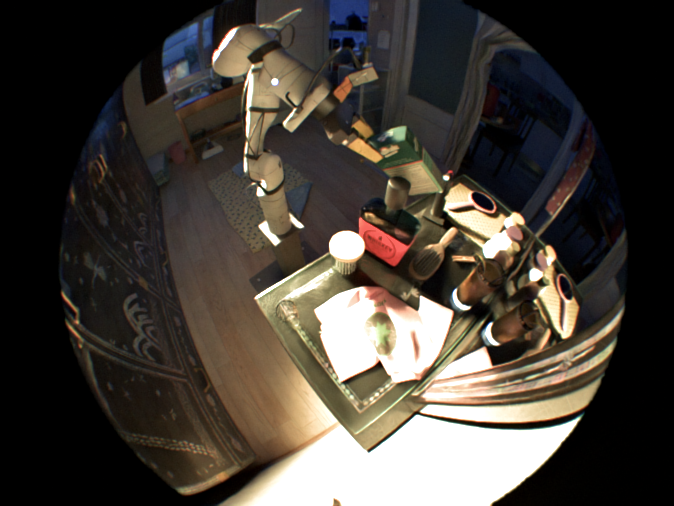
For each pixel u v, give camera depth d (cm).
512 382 14.0
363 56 133.8
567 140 72.8
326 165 195.4
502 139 173.5
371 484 20.8
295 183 178.4
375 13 111.9
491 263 42.8
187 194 175.8
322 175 186.9
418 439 27.3
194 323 113.8
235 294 125.9
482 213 69.3
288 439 84.8
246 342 111.0
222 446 56.1
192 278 129.9
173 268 133.1
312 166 194.2
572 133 64.8
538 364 12.4
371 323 45.7
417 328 47.0
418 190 46.3
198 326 113.1
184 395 59.8
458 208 68.6
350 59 253.5
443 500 9.3
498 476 7.7
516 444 10.1
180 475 23.1
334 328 46.5
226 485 51.4
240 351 108.0
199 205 167.0
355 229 154.8
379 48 145.0
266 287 127.9
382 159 39.3
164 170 169.0
